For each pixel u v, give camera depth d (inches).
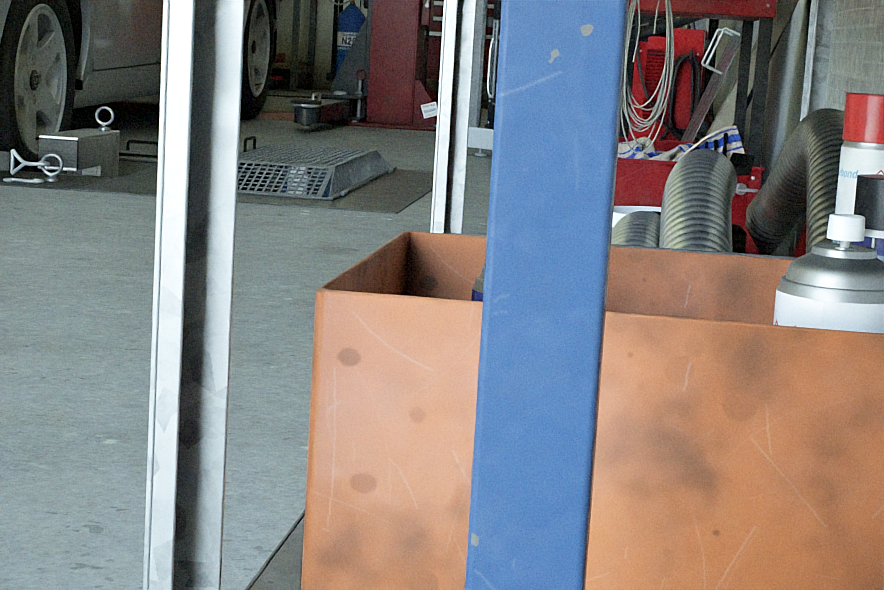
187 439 32.90
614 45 22.34
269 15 317.33
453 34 70.76
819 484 33.68
